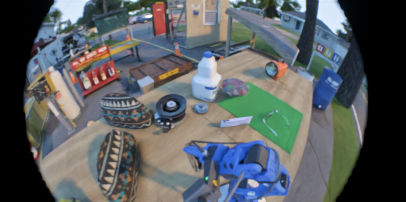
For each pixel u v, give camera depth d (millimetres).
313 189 760
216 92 697
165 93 780
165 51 4077
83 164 373
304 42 3389
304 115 604
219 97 746
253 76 947
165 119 582
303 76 1029
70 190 242
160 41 5300
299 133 510
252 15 2977
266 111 644
